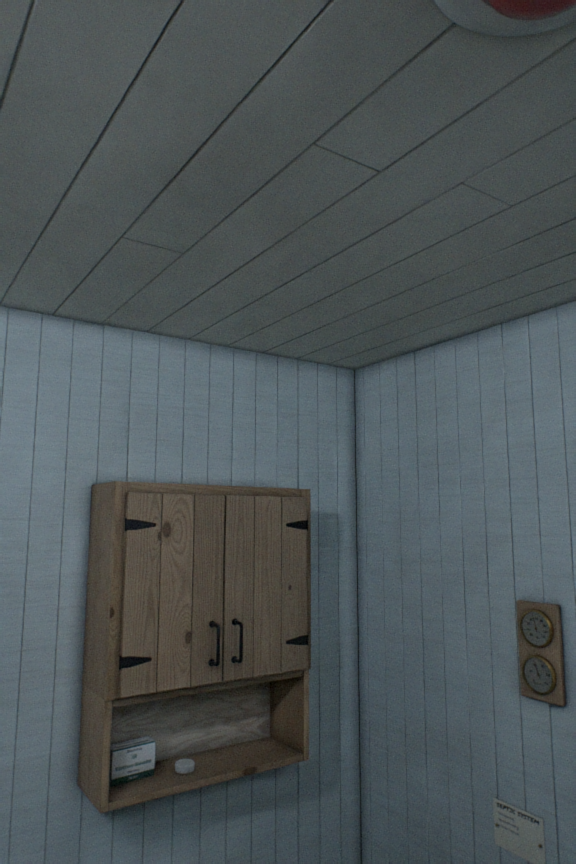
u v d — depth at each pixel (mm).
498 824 1633
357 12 687
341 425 2224
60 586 1627
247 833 1836
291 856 1908
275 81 795
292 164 979
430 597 1895
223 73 781
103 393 1753
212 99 830
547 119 868
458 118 870
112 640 1486
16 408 1619
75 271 1399
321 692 2040
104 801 1442
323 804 1993
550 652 1530
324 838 1980
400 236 1223
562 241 1243
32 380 1650
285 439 2082
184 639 1566
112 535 1521
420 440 1984
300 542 1797
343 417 2234
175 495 1599
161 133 902
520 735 1602
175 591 1568
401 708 1955
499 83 797
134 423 1793
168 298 1566
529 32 706
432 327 1790
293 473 2083
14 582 1567
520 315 1685
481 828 1676
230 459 1956
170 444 1848
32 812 1528
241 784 1844
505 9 632
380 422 2149
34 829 1526
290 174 1007
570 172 999
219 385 1966
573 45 734
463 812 1729
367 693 2090
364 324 1766
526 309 1638
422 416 1985
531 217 1147
